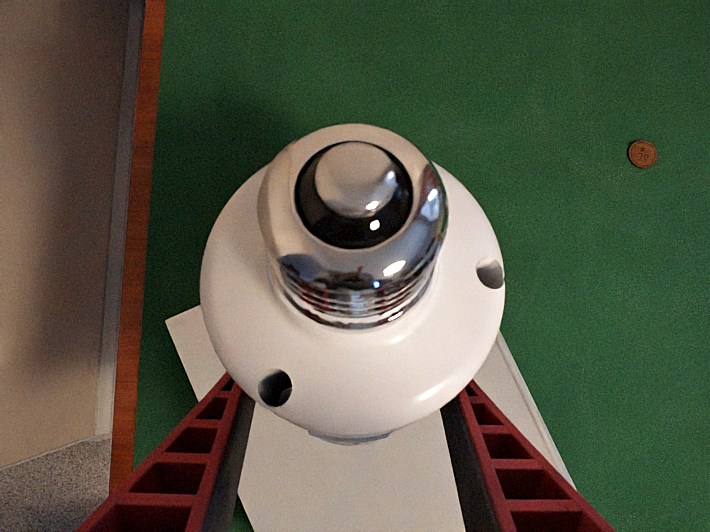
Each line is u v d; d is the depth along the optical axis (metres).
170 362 0.485
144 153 0.510
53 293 0.890
